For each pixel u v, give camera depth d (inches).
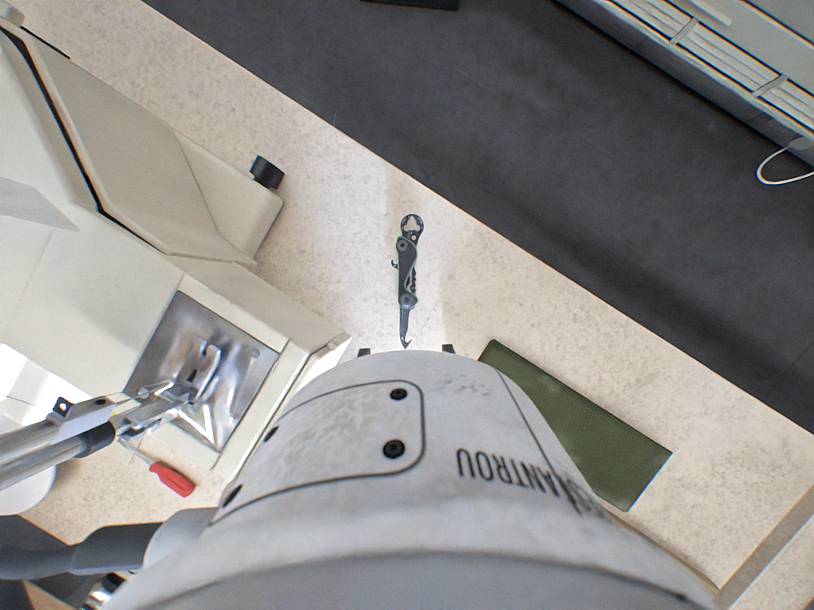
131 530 2.06
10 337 5.53
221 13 37.44
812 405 38.63
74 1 9.43
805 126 27.31
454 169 37.89
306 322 6.61
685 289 37.97
